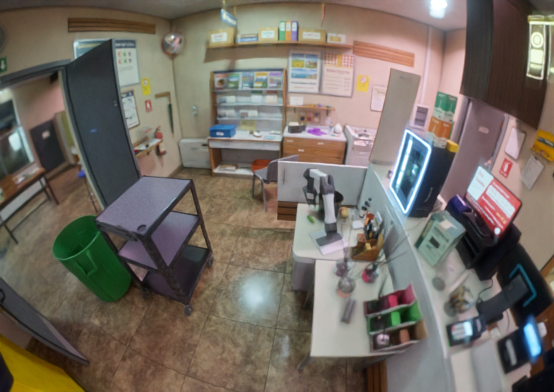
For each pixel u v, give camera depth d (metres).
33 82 2.366
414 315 0.689
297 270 1.601
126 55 1.951
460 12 1.115
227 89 3.143
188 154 3.834
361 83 2.814
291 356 1.245
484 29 0.636
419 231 1.065
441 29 1.904
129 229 1.021
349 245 1.337
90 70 1.145
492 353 0.261
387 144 1.759
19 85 1.902
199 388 0.956
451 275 0.753
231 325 1.474
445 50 2.068
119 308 1.415
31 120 2.670
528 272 0.350
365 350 0.715
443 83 2.343
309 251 1.305
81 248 1.470
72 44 1.090
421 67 2.404
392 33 2.234
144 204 1.241
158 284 1.564
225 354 1.240
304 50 2.683
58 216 2.434
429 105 2.709
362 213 1.545
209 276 1.911
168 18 2.458
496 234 0.596
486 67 0.766
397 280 1.040
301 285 1.729
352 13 2.206
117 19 1.535
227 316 1.547
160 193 1.362
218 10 2.443
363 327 0.826
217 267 2.017
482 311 0.502
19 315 0.422
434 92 2.561
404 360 0.669
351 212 1.630
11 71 0.511
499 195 0.611
